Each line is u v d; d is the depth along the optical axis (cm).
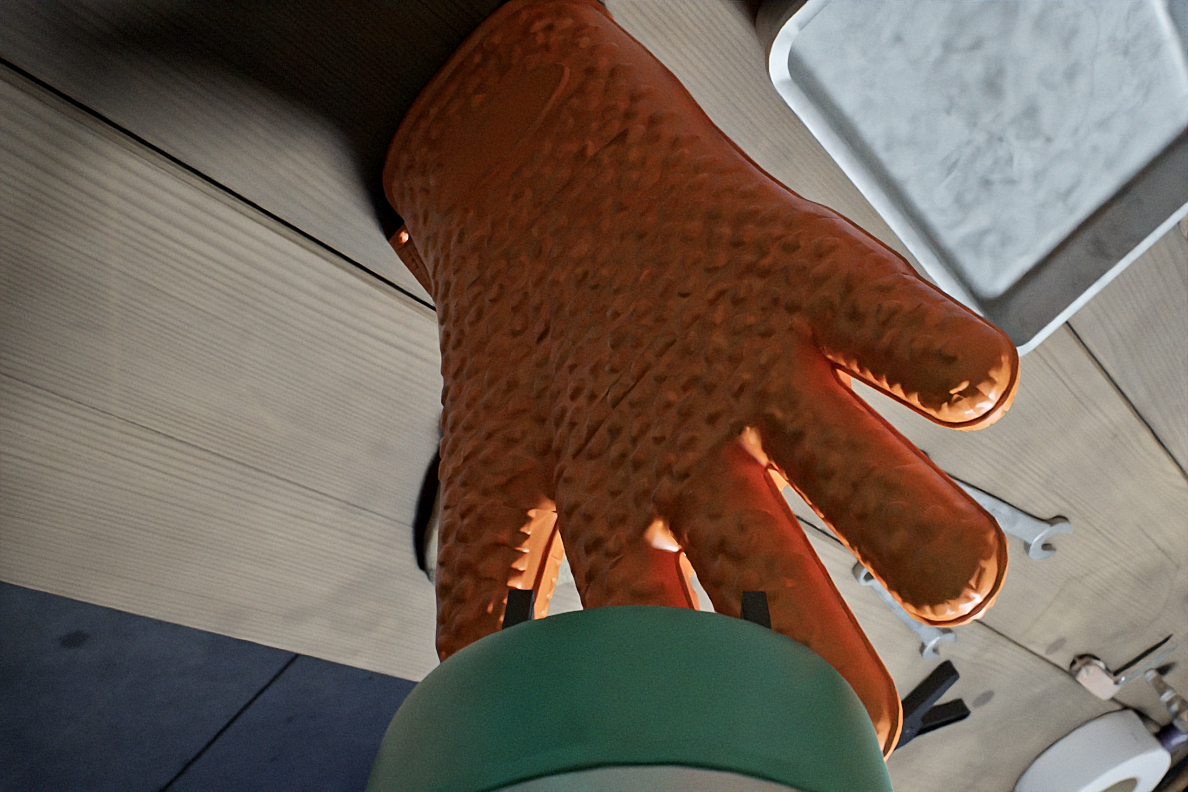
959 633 86.1
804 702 15.9
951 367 25.6
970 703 96.1
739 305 29.1
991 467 72.2
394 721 16.2
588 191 33.3
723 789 11.7
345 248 41.2
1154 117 56.5
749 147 46.6
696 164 31.8
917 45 46.6
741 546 27.1
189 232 38.1
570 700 14.8
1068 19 49.5
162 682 168.1
